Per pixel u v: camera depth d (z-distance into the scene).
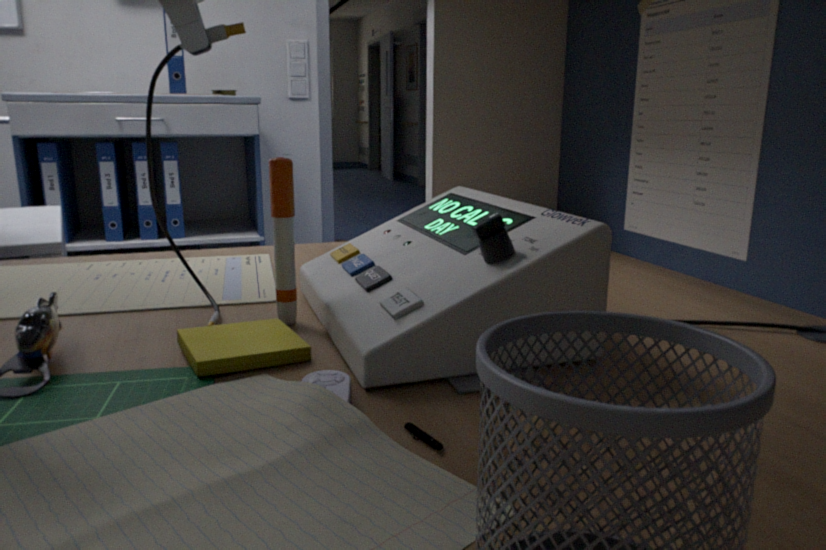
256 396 0.385
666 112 0.713
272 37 2.547
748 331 0.514
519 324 0.218
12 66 2.295
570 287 0.423
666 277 0.687
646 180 0.753
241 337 0.458
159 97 2.009
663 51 0.711
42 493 0.283
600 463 0.316
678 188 0.704
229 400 0.379
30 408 0.367
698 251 0.683
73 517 0.266
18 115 1.895
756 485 0.298
